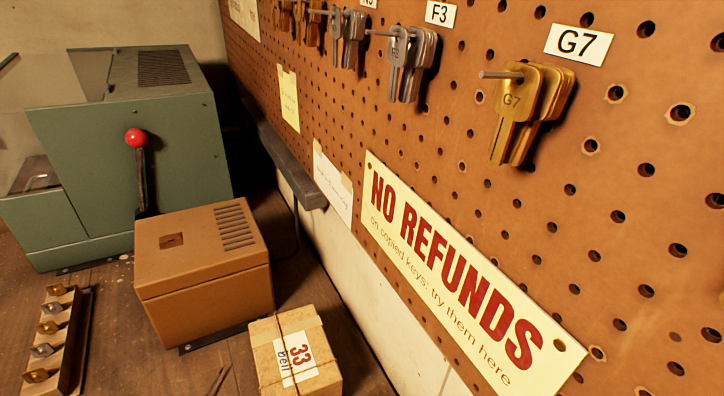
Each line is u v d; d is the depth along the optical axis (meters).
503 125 0.167
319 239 0.701
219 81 1.159
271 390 0.423
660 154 0.142
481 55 0.211
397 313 0.451
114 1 0.931
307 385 0.431
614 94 0.156
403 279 0.371
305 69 0.491
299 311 0.520
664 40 0.133
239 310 0.566
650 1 0.134
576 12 0.158
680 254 0.148
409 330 0.431
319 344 0.477
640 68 0.142
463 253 0.266
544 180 0.193
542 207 0.198
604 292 0.177
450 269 0.285
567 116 0.173
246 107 0.859
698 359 0.147
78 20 0.918
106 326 0.570
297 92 0.546
